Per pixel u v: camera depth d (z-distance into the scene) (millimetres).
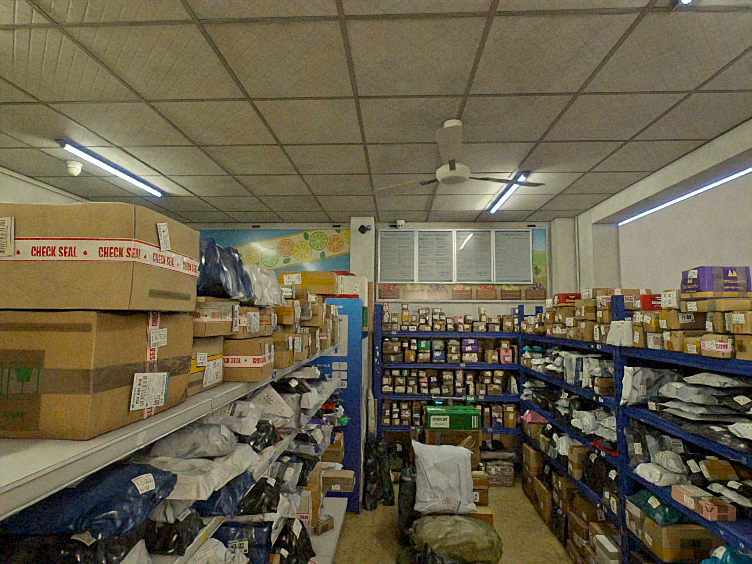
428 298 5137
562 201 4269
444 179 2509
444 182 2559
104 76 2095
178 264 926
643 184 3558
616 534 2721
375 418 4526
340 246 5246
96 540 758
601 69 2002
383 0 1577
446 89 2189
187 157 3158
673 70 2007
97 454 712
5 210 774
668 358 2071
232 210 4734
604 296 2685
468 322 4666
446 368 4914
